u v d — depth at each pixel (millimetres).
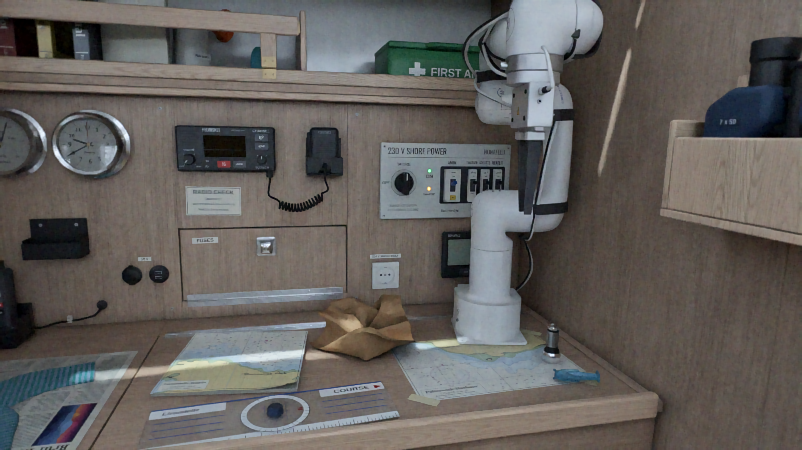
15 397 709
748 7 596
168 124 963
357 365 837
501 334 927
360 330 842
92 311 988
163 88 924
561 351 907
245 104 989
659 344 750
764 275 584
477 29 753
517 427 671
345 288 1099
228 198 1011
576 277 960
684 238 699
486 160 1115
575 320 966
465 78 1054
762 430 590
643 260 780
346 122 1040
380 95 1017
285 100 1005
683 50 694
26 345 890
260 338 923
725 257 635
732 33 618
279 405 681
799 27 538
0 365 811
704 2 658
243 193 1016
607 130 859
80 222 954
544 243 1075
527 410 672
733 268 624
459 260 1133
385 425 629
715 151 528
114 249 978
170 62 1003
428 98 1041
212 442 588
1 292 872
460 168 1104
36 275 954
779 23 560
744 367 612
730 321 629
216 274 1030
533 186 691
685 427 704
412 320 1045
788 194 453
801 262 542
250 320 1030
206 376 775
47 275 959
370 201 1080
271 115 1003
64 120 892
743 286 611
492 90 879
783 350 563
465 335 950
